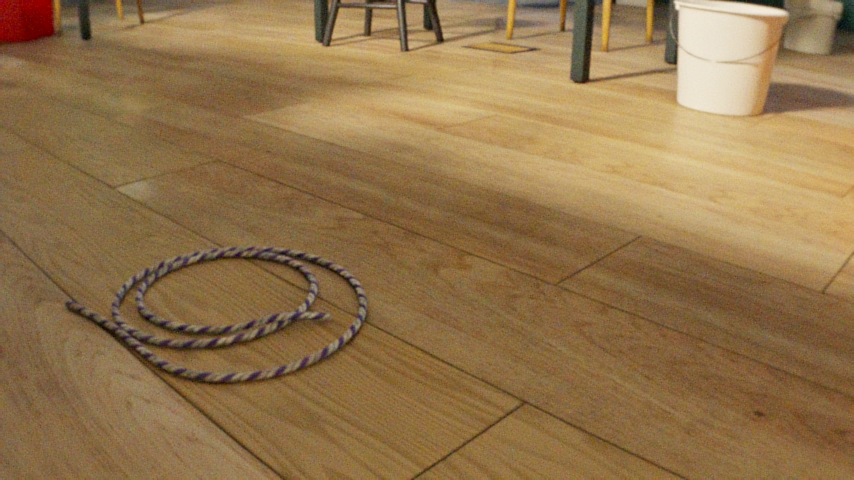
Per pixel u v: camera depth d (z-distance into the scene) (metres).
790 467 0.516
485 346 0.687
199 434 0.556
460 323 0.727
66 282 0.797
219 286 0.795
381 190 1.092
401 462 0.532
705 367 0.650
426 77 1.952
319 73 2.006
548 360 0.664
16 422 0.554
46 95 1.828
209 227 0.954
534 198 1.066
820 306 0.758
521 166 1.210
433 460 0.535
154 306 0.749
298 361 0.644
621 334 0.707
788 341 0.690
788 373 0.639
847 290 0.794
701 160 1.268
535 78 1.962
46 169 1.202
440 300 0.772
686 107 1.679
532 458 0.537
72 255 0.866
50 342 0.675
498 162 1.229
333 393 0.613
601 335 0.706
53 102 1.736
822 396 0.601
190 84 1.888
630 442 0.553
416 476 0.520
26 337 0.681
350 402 0.602
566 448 0.548
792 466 0.517
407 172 1.173
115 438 0.545
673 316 0.740
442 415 0.587
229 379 0.621
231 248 0.871
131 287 0.789
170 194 1.076
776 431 0.558
